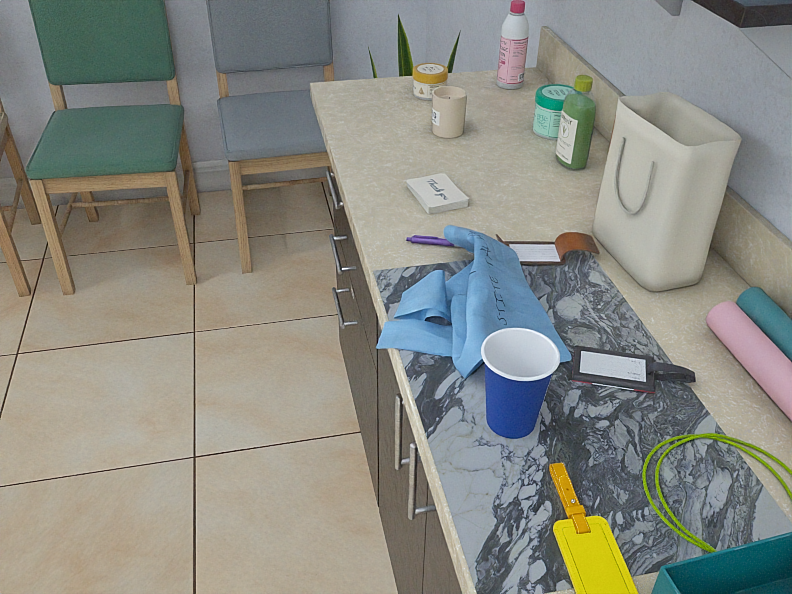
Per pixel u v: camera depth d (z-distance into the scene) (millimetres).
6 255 2509
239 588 1748
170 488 1971
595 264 1213
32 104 2852
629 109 1115
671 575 697
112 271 2733
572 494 839
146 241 2891
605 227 1236
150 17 2562
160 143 2470
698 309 1125
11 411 2181
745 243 1170
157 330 2474
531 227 1301
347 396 2244
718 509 839
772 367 964
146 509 1918
